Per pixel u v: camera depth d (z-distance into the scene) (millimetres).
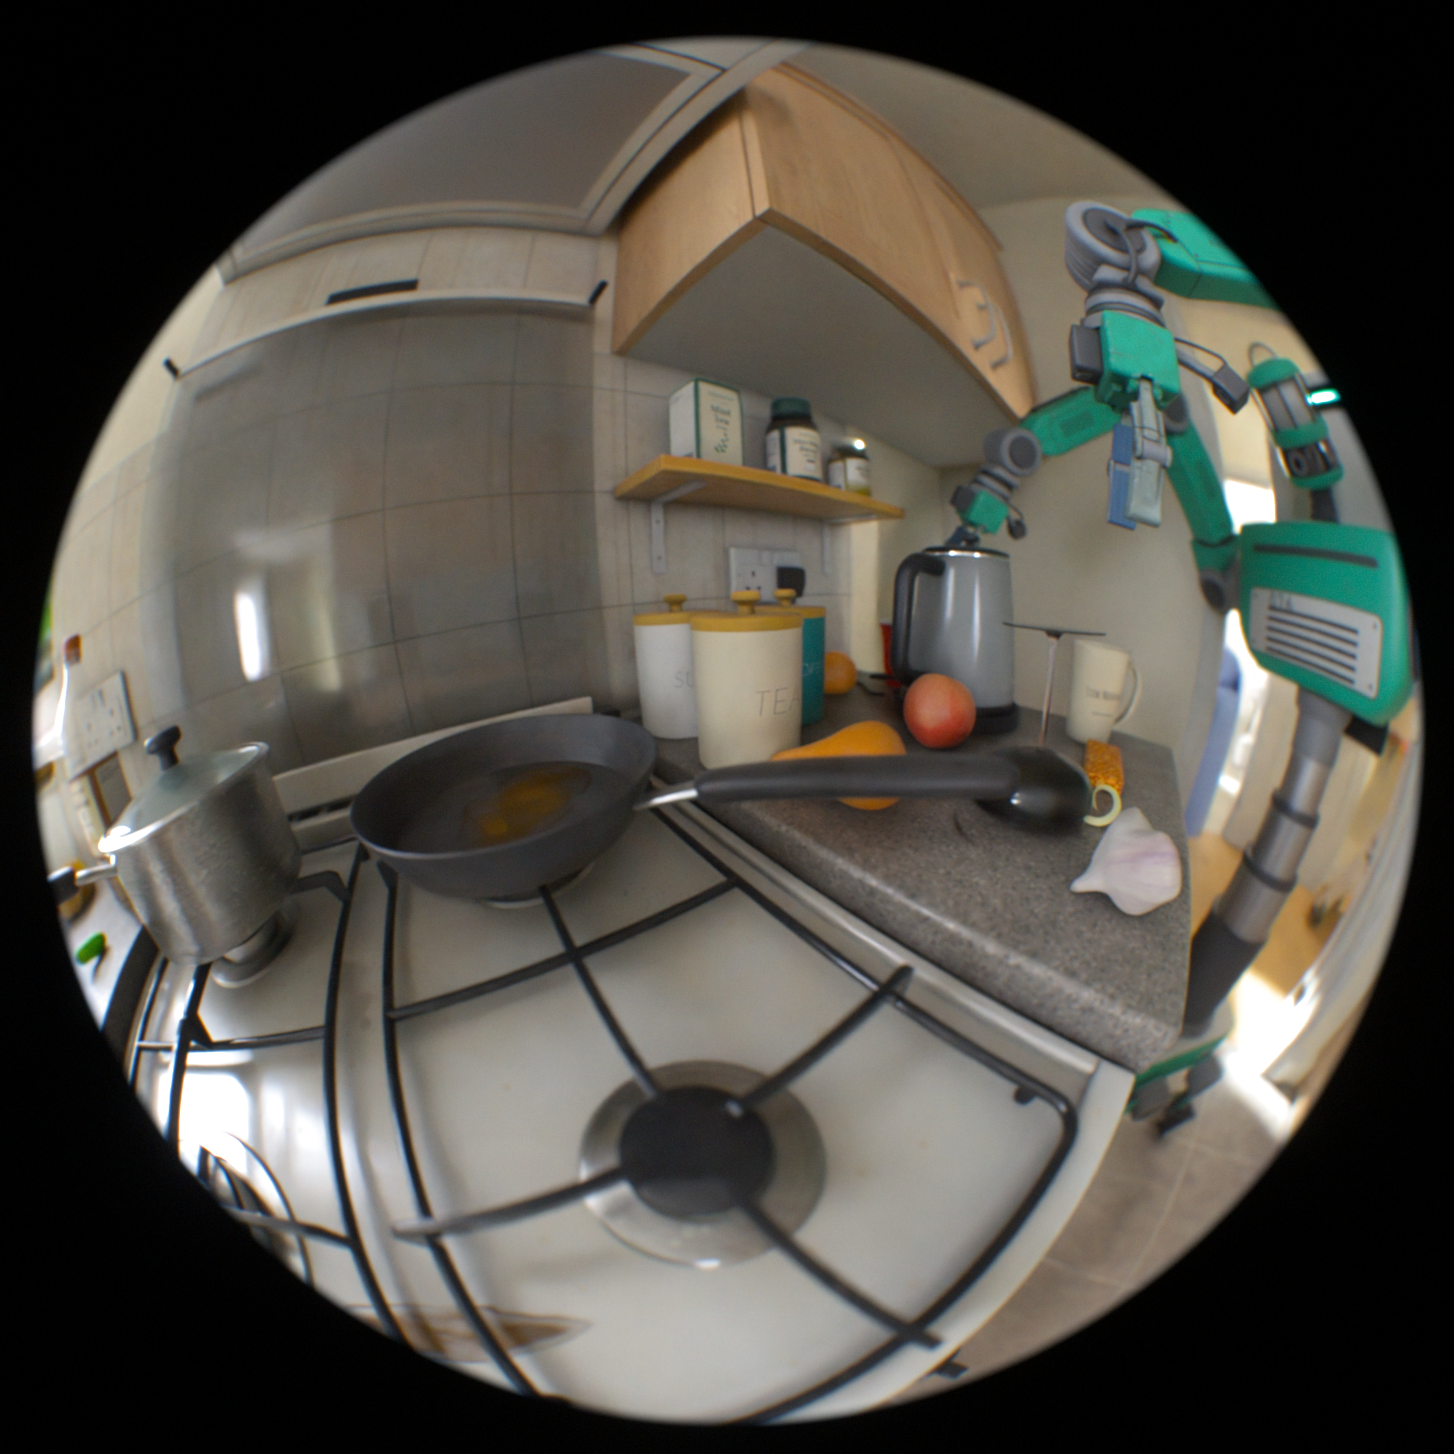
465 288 215
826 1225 73
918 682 389
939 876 219
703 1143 98
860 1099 127
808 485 464
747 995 190
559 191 166
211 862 100
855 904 239
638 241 269
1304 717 175
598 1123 116
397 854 162
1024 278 416
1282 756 747
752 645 320
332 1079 86
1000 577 391
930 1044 147
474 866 175
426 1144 85
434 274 195
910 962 191
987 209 316
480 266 224
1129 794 267
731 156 119
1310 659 143
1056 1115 88
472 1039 148
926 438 671
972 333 341
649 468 370
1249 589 257
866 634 837
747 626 314
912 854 242
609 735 367
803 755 311
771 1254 63
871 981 175
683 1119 107
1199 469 264
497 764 363
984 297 286
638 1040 163
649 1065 149
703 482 407
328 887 198
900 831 268
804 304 290
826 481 653
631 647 528
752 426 536
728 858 308
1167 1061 272
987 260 369
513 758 372
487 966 197
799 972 202
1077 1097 91
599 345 373
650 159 138
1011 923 172
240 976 112
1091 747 341
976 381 398
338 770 301
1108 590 637
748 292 272
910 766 188
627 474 455
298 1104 66
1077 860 206
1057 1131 80
